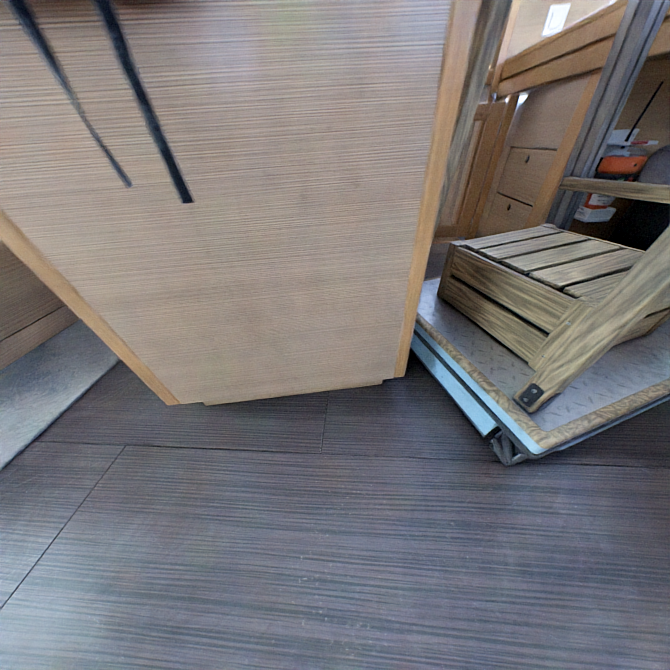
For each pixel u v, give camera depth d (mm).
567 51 784
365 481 483
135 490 493
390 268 386
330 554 400
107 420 628
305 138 267
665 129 751
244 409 631
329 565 390
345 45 226
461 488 464
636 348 493
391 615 346
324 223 329
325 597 363
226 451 546
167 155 233
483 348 518
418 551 397
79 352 844
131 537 433
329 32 219
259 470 510
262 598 366
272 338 457
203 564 399
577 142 600
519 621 335
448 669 308
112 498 484
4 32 200
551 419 384
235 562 399
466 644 323
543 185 908
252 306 405
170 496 481
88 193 278
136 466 531
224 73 229
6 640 347
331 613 350
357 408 614
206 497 476
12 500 491
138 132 249
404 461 508
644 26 449
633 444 509
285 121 256
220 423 603
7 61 210
